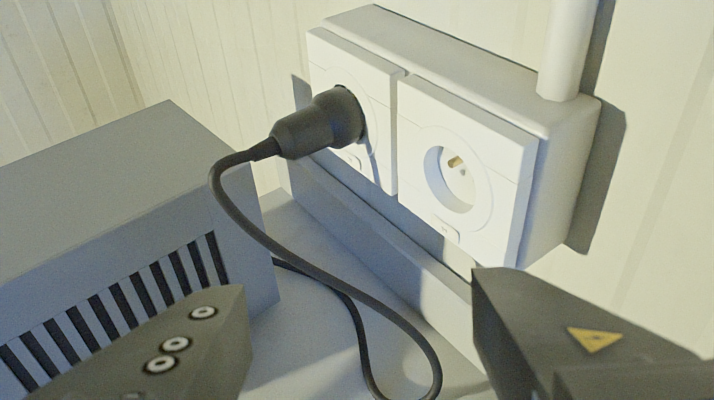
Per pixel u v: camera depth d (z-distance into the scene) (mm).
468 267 405
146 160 383
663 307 274
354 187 503
